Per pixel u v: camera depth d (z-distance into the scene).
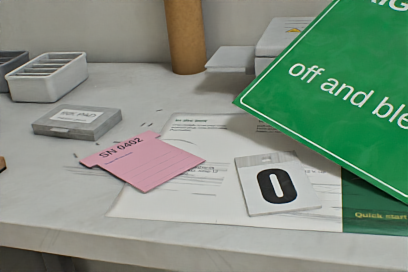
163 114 0.599
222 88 0.658
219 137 0.528
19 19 0.838
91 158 0.507
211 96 0.636
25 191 0.466
